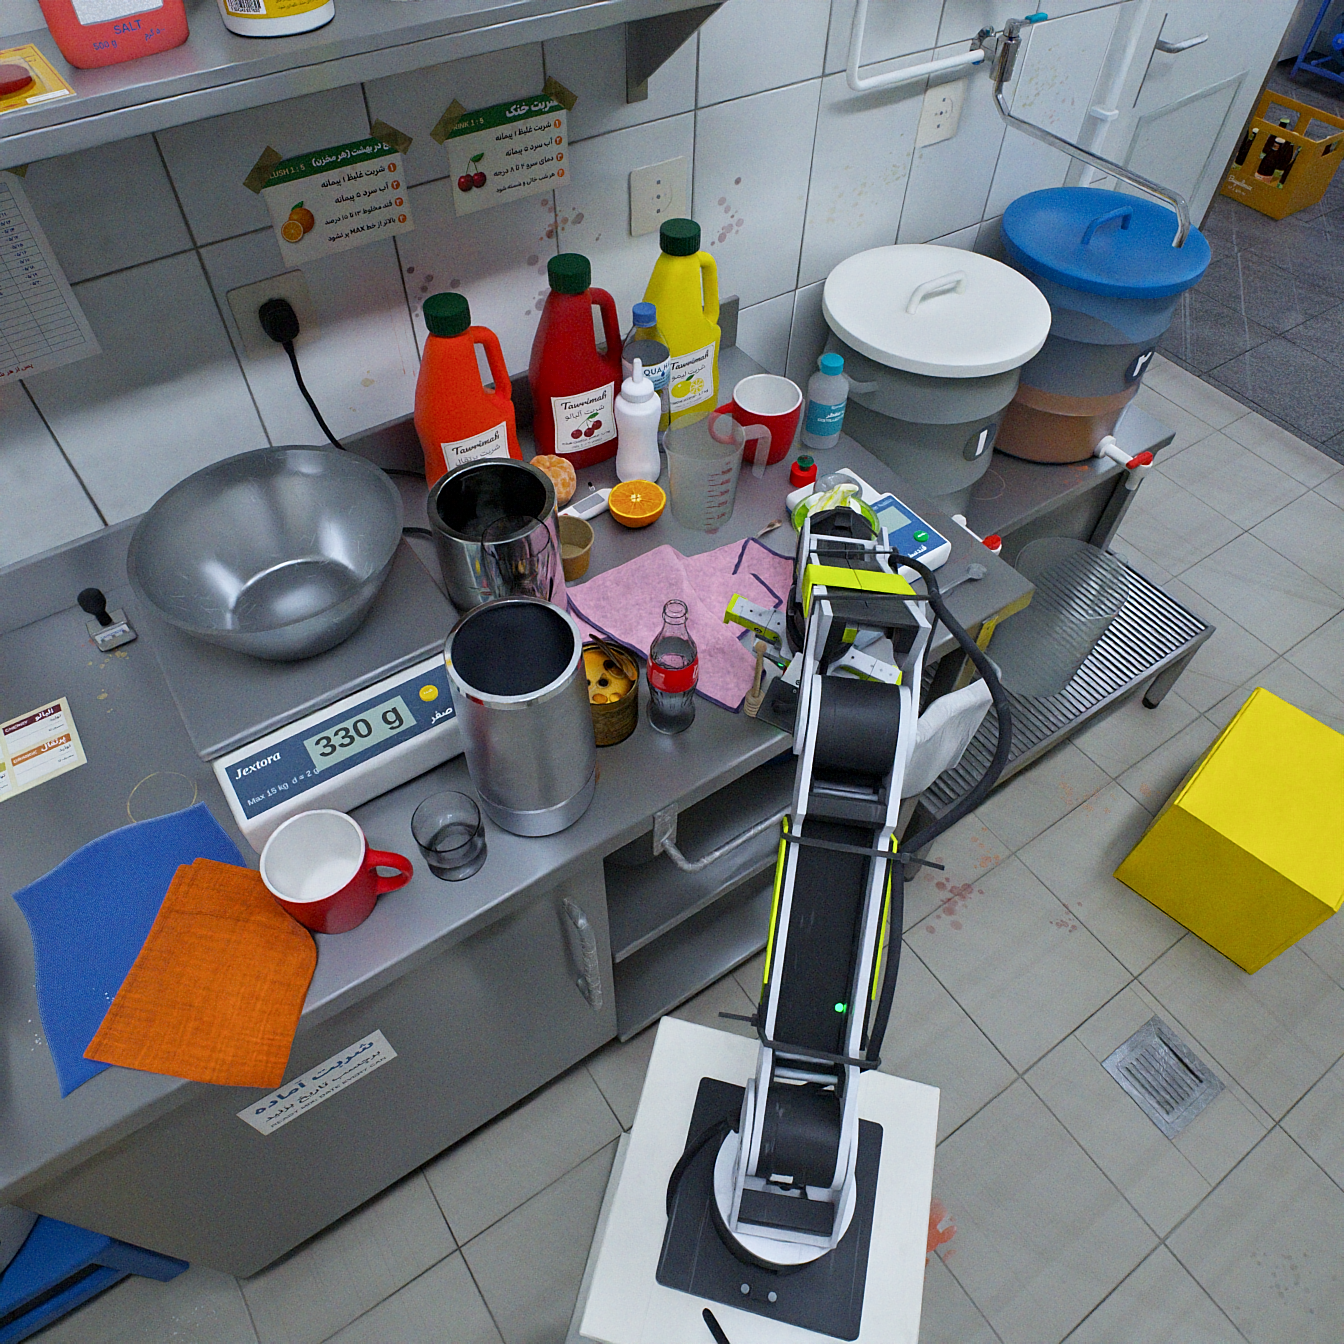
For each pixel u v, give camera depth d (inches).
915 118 53.18
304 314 40.65
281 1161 40.86
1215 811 62.74
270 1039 31.20
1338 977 66.88
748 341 57.73
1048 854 73.03
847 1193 22.40
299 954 32.77
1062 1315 54.20
